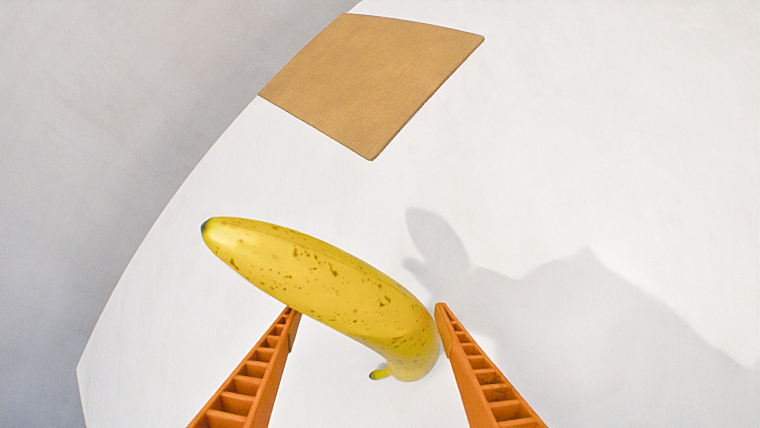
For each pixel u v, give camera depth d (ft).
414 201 1.022
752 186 0.524
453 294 0.854
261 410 0.296
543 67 1.022
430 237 0.951
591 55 0.953
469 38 1.214
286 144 1.414
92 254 1.832
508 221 0.870
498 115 1.021
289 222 1.208
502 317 0.774
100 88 1.409
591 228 0.757
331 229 1.112
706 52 0.717
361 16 1.644
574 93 0.929
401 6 1.558
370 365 0.864
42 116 1.197
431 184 1.021
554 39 1.052
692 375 0.475
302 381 0.923
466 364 0.382
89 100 1.392
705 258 0.562
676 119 0.724
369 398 0.823
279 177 1.339
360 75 1.384
